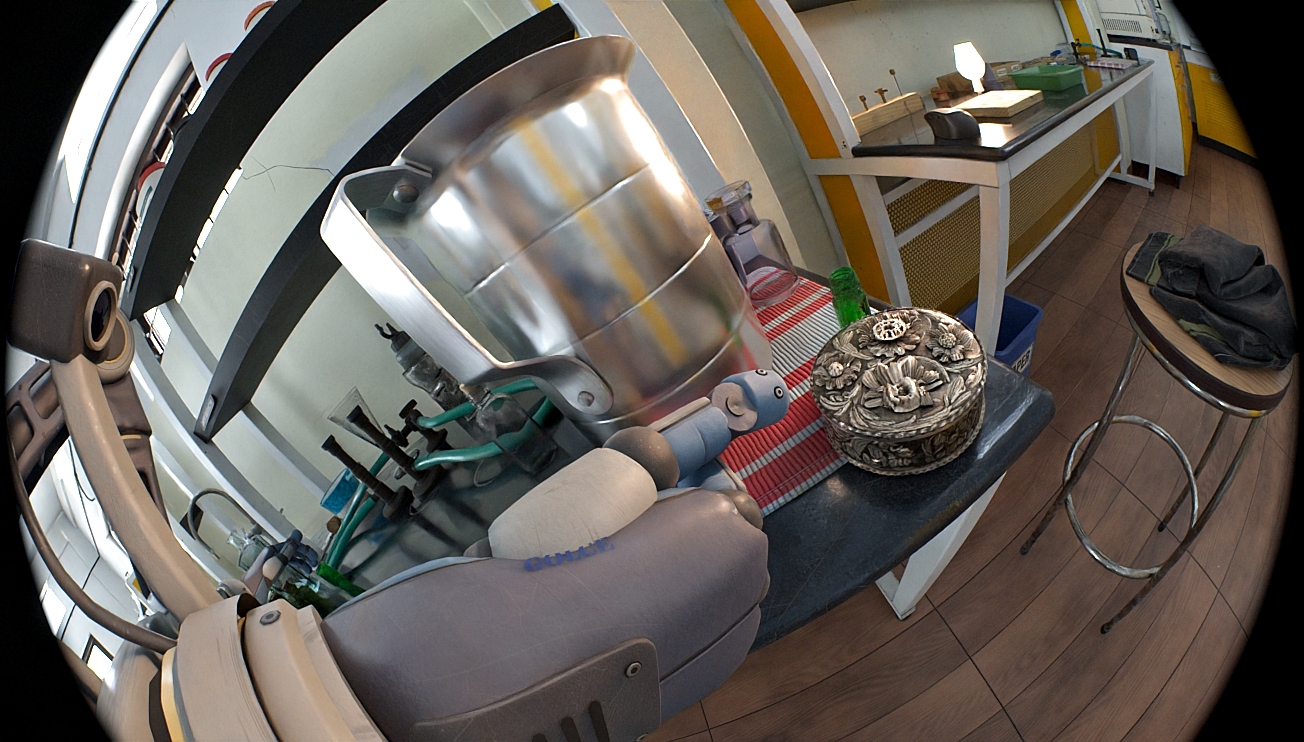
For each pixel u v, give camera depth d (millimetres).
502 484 339
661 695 54
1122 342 567
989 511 656
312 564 344
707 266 191
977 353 127
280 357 736
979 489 121
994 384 142
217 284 573
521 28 264
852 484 159
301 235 305
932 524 125
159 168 179
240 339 328
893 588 631
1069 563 429
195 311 568
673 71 474
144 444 137
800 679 653
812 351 238
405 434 530
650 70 304
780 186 832
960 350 134
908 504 134
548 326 175
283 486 914
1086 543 315
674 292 179
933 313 158
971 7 545
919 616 606
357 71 480
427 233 154
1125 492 392
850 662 622
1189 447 256
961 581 596
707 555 61
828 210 820
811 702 597
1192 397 282
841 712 544
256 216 549
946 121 372
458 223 144
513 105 116
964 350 131
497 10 364
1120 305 617
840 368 169
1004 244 401
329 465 924
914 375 140
